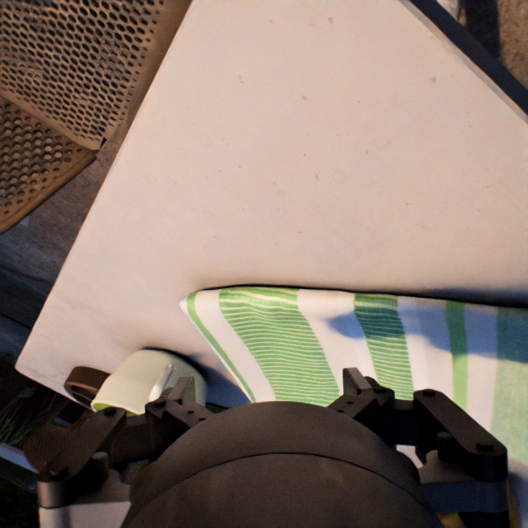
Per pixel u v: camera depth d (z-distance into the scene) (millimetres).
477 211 202
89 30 570
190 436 108
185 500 78
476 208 201
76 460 145
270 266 288
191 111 213
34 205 695
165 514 77
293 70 180
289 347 338
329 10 158
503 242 211
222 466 85
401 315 260
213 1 169
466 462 139
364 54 166
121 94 632
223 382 476
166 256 320
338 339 309
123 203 288
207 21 176
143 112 223
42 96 688
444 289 249
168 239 303
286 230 256
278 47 175
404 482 92
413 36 155
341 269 266
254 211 252
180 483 86
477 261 225
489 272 228
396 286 261
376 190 212
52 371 683
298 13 162
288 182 227
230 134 216
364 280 267
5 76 681
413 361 298
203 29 179
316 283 285
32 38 636
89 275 386
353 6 154
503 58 859
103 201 294
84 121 688
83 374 593
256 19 169
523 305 238
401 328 274
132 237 316
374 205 220
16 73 718
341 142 198
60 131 723
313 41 168
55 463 144
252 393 403
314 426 100
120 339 480
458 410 169
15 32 613
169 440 170
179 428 161
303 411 108
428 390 187
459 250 224
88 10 540
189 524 70
